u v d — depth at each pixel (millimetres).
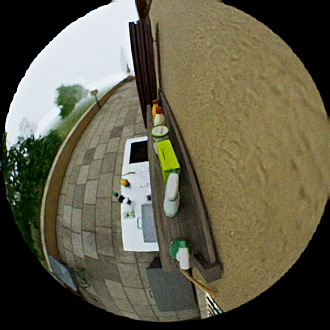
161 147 390
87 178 2014
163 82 812
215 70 131
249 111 97
